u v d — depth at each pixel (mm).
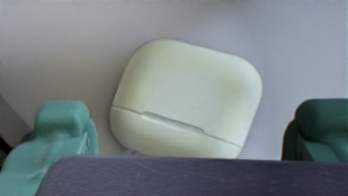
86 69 223
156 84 193
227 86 186
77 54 225
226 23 210
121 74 219
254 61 205
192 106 188
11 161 140
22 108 229
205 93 188
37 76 229
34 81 229
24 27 234
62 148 141
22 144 151
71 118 147
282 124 200
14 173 134
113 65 220
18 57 233
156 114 191
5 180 128
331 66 198
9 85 232
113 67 220
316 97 198
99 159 51
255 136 201
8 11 237
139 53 199
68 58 226
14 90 231
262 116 202
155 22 218
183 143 188
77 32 227
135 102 194
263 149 200
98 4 226
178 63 192
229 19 210
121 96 198
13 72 232
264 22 207
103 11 225
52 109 151
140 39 219
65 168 50
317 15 202
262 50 205
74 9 228
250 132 202
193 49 193
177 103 190
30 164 137
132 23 221
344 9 200
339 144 129
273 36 205
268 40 205
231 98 185
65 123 147
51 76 227
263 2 208
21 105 229
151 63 195
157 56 194
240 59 190
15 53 233
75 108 151
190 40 213
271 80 203
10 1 237
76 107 151
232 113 185
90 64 223
